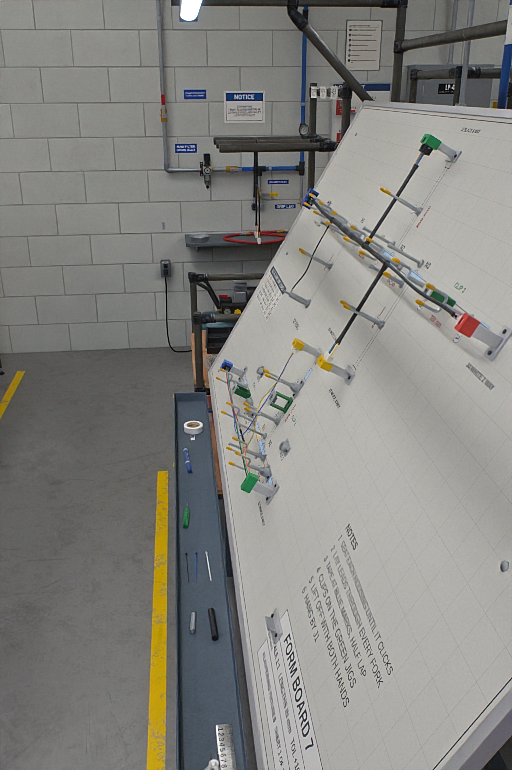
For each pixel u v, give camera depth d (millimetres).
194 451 2080
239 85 4421
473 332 928
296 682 1034
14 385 4403
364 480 1116
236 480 1674
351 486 1146
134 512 3080
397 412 1116
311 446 1363
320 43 2102
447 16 4393
